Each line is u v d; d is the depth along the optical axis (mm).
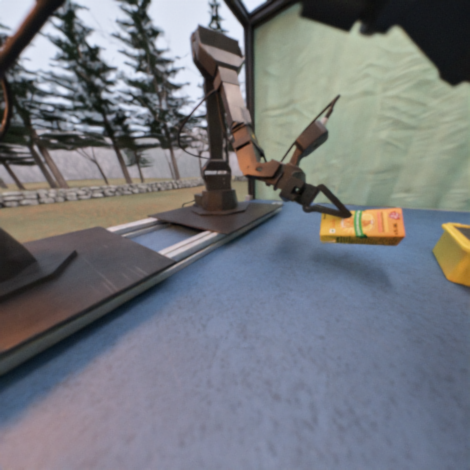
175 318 183
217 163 477
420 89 523
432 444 93
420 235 383
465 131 506
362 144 666
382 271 253
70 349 153
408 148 600
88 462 91
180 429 102
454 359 134
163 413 109
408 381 121
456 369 127
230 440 97
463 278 214
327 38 591
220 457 91
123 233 424
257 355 142
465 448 91
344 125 668
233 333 163
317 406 110
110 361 142
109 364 140
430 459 88
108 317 188
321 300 200
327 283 231
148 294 222
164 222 519
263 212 500
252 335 160
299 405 111
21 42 80
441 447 92
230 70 306
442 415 104
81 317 173
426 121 550
